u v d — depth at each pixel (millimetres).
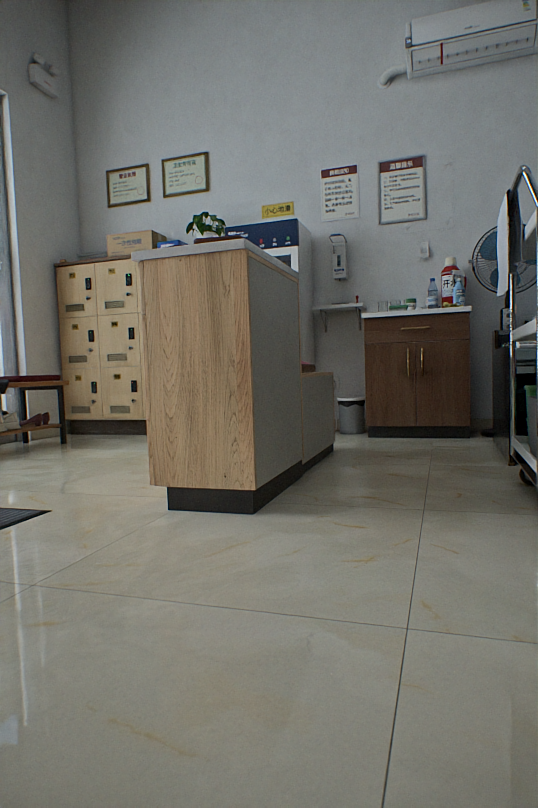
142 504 1872
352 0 3699
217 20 4013
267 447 1800
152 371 1757
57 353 4252
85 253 4312
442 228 3626
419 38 3399
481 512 1622
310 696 736
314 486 2066
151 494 2025
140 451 3196
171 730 675
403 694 733
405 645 862
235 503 1701
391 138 3686
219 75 4040
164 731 674
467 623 928
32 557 1352
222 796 567
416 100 3617
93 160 4437
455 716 683
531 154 3426
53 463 2855
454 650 841
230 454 1691
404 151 3666
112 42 4301
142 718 701
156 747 645
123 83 4297
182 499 1760
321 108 3820
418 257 3689
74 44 4411
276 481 1918
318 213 3883
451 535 1412
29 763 626
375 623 940
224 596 1075
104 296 4063
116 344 4061
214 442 1705
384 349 3335
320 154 3847
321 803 553
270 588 1107
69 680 795
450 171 3584
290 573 1186
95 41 4348
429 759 610
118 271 4008
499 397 2736
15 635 941
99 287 4071
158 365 1748
